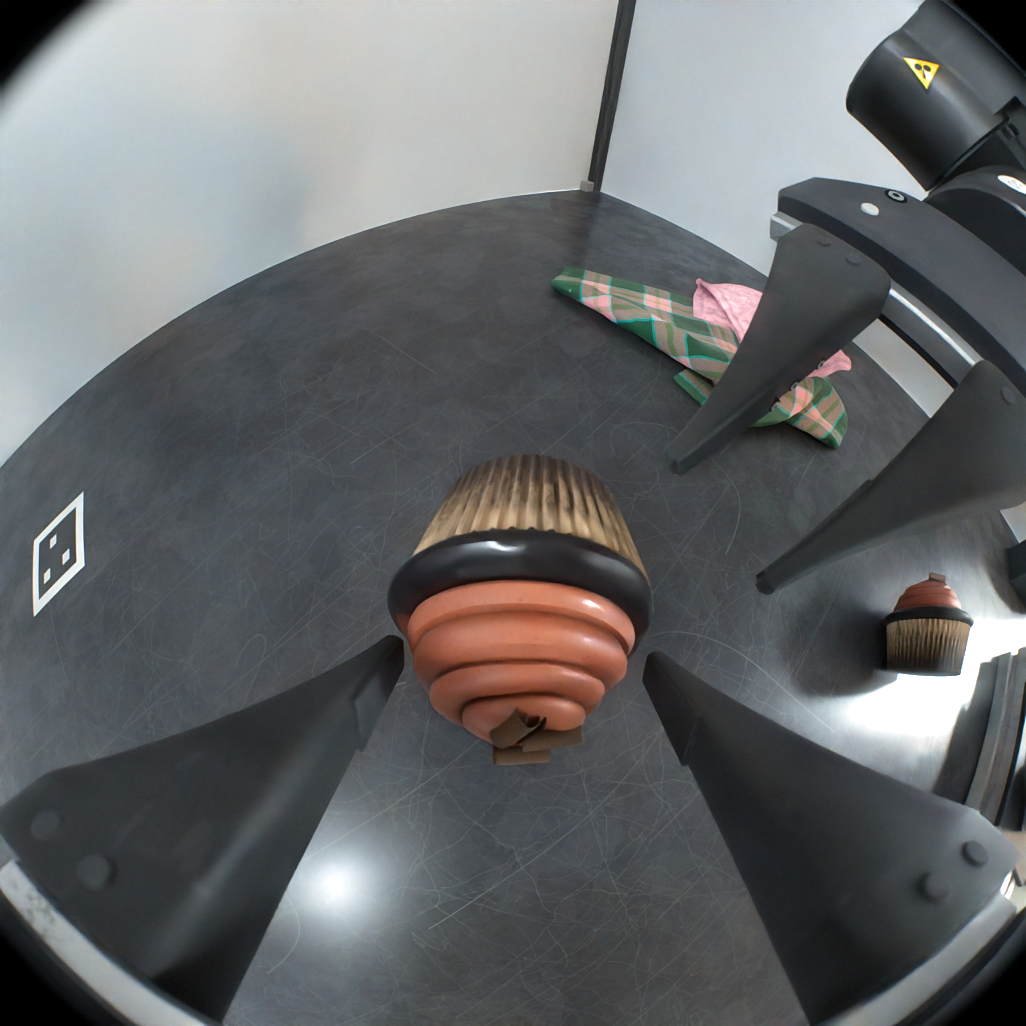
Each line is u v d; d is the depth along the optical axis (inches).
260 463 8.12
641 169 17.79
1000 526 9.63
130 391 9.30
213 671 5.73
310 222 13.07
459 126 13.11
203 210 9.16
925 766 5.05
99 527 6.76
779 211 3.14
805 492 8.94
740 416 2.87
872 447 10.40
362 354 10.16
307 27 5.28
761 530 8.21
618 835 5.03
